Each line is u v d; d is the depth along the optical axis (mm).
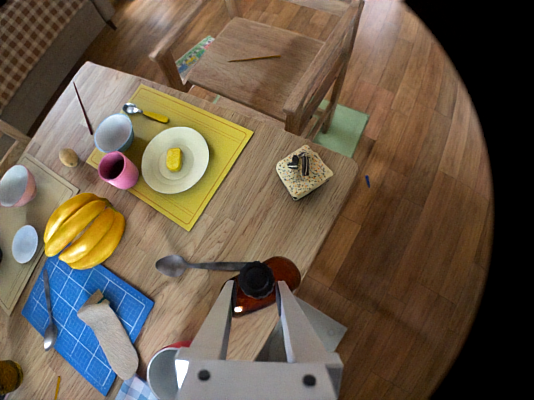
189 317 468
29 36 1295
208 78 816
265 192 488
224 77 800
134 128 607
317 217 452
